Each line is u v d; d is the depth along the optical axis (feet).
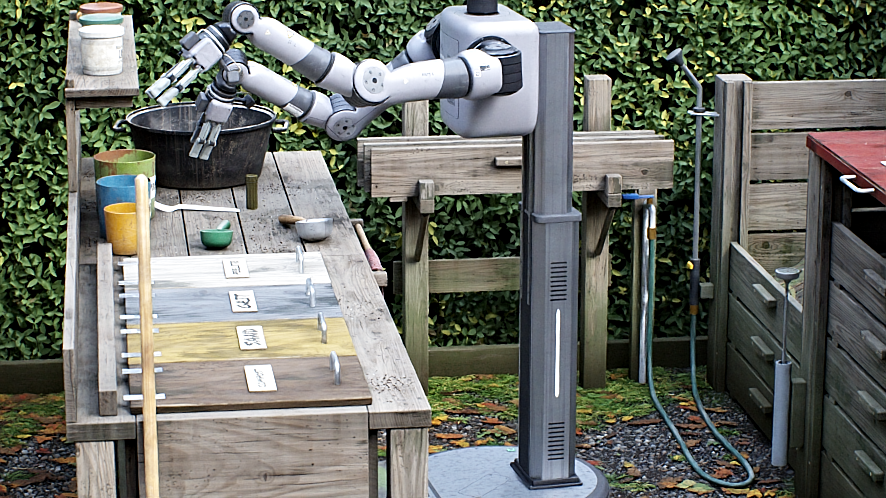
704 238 24.401
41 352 23.828
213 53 16.072
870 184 18.277
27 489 20.954
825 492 20.368
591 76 23.070
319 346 15.335
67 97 17.434
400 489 14.423
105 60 17.881
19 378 23.490
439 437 22.364
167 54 23.584
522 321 18.595
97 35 17.806
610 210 22.585
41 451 21.874
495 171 22.399
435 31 18.271
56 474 21.354
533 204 18.158
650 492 20.962
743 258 22.831
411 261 23.138
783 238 23.541
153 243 18.067
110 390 14.107
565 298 18.250
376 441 14.447
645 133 22.991
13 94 23.469
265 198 19.469
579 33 23.897
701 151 24.370
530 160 18.071
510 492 18.485
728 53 24.242
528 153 18.175
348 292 16.766
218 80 18.411
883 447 18.762
